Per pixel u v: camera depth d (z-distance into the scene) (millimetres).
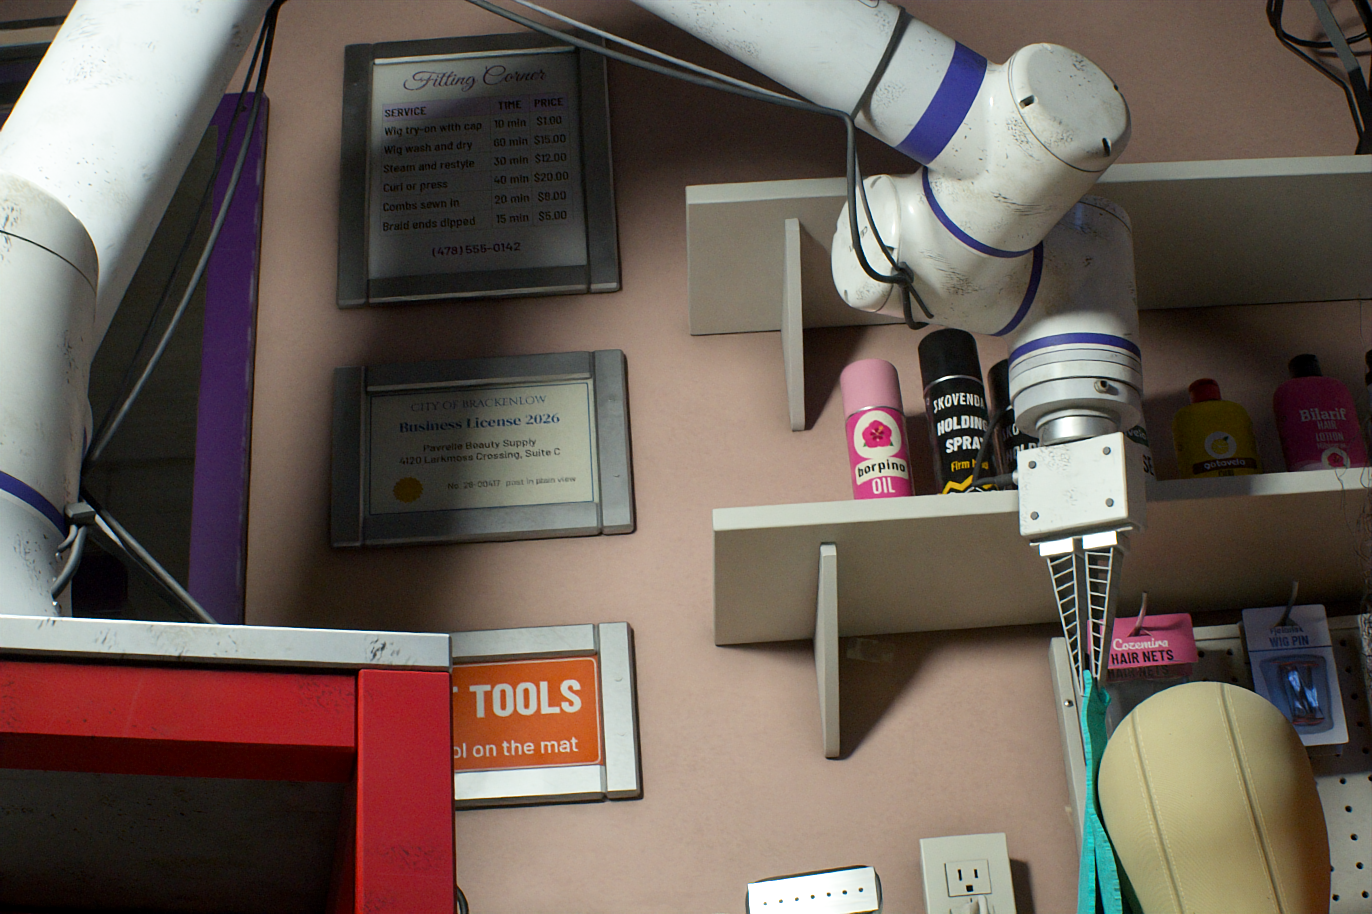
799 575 1814
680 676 1900
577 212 2151
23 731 803
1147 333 2074
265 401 2053
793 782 1848
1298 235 1995
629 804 1840
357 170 2175
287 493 2001
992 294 1619
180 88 1386
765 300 2037
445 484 1996
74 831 967
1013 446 1905
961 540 1780
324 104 2238
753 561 1789
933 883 1756
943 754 1858
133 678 823
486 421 2029
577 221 2145
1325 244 2009
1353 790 1801
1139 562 1832
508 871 1811
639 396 2047
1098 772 1550
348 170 2176
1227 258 2020
